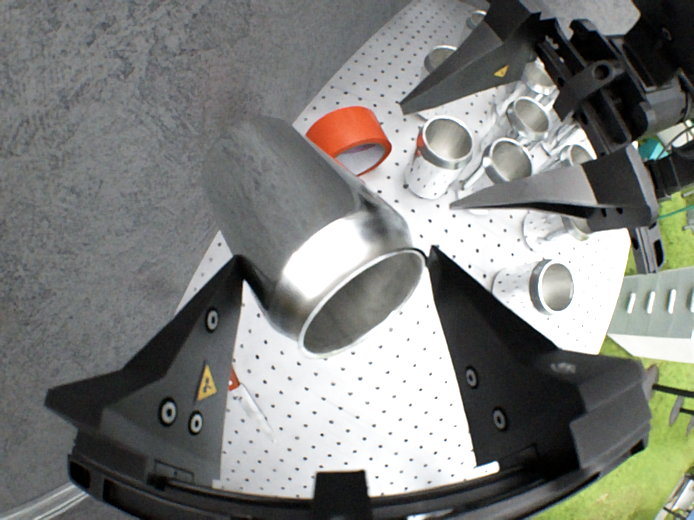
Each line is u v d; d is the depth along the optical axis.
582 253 0.377
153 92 0.165
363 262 0.085
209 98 0.229
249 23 0.200
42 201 0.111
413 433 0.351
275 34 0.242
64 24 0.051
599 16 0.250
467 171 0.344
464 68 0.097
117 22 0.090
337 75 0.421
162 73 0.160
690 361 0.591
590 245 0.378
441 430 0.350
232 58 0.218
